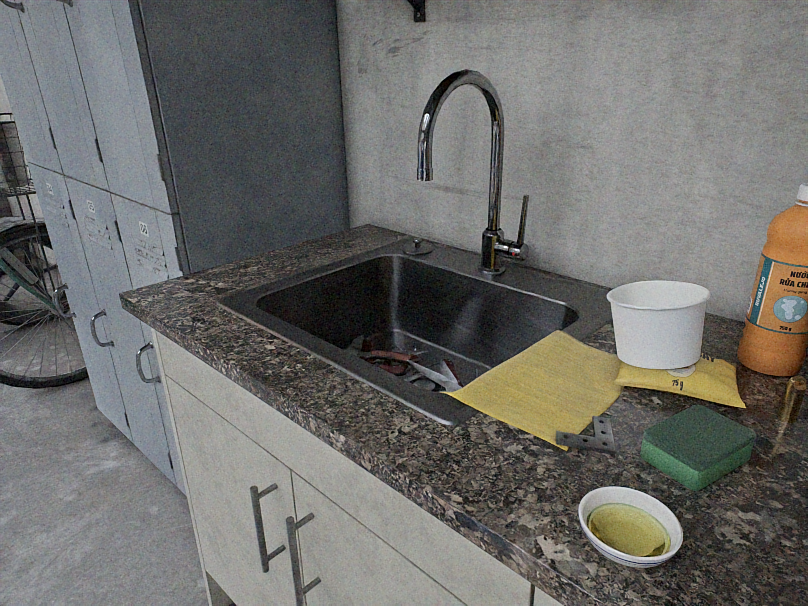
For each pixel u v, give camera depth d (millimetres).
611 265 1007
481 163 1133
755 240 841
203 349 841
